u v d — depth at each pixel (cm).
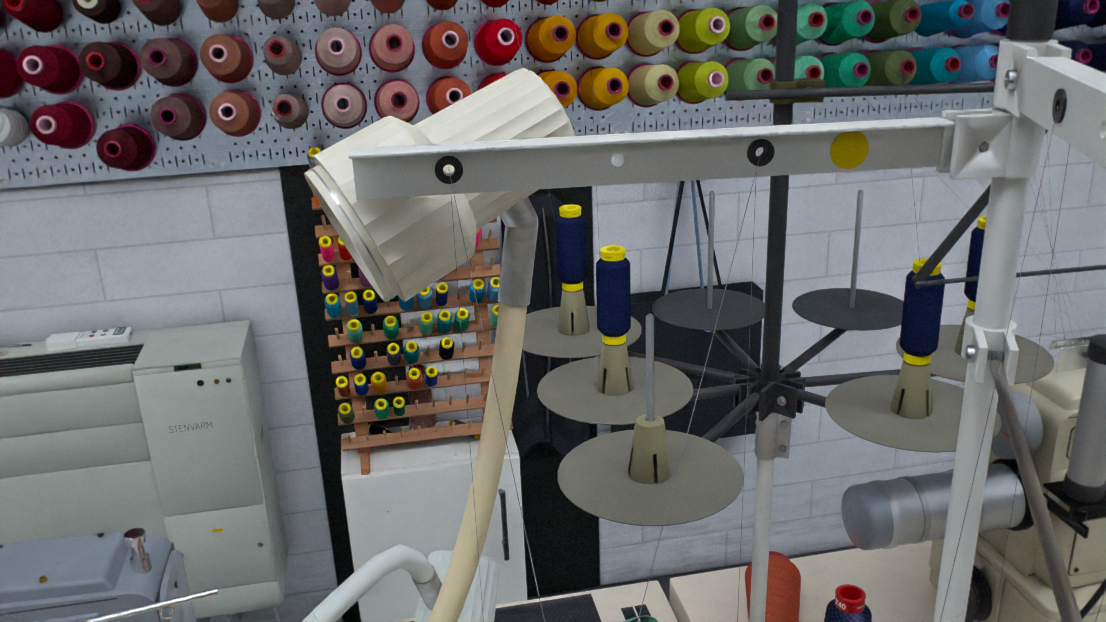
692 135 41.4
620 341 85.1
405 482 199.7
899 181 220.5
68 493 186.8
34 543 90.3
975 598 104.7
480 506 51.4
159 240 192.9
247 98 179.3
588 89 188.7
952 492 49.8
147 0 159.6
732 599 119.5
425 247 44.1
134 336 195.5
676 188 210.5
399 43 178.7
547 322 103.2
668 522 67.4
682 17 193.8
